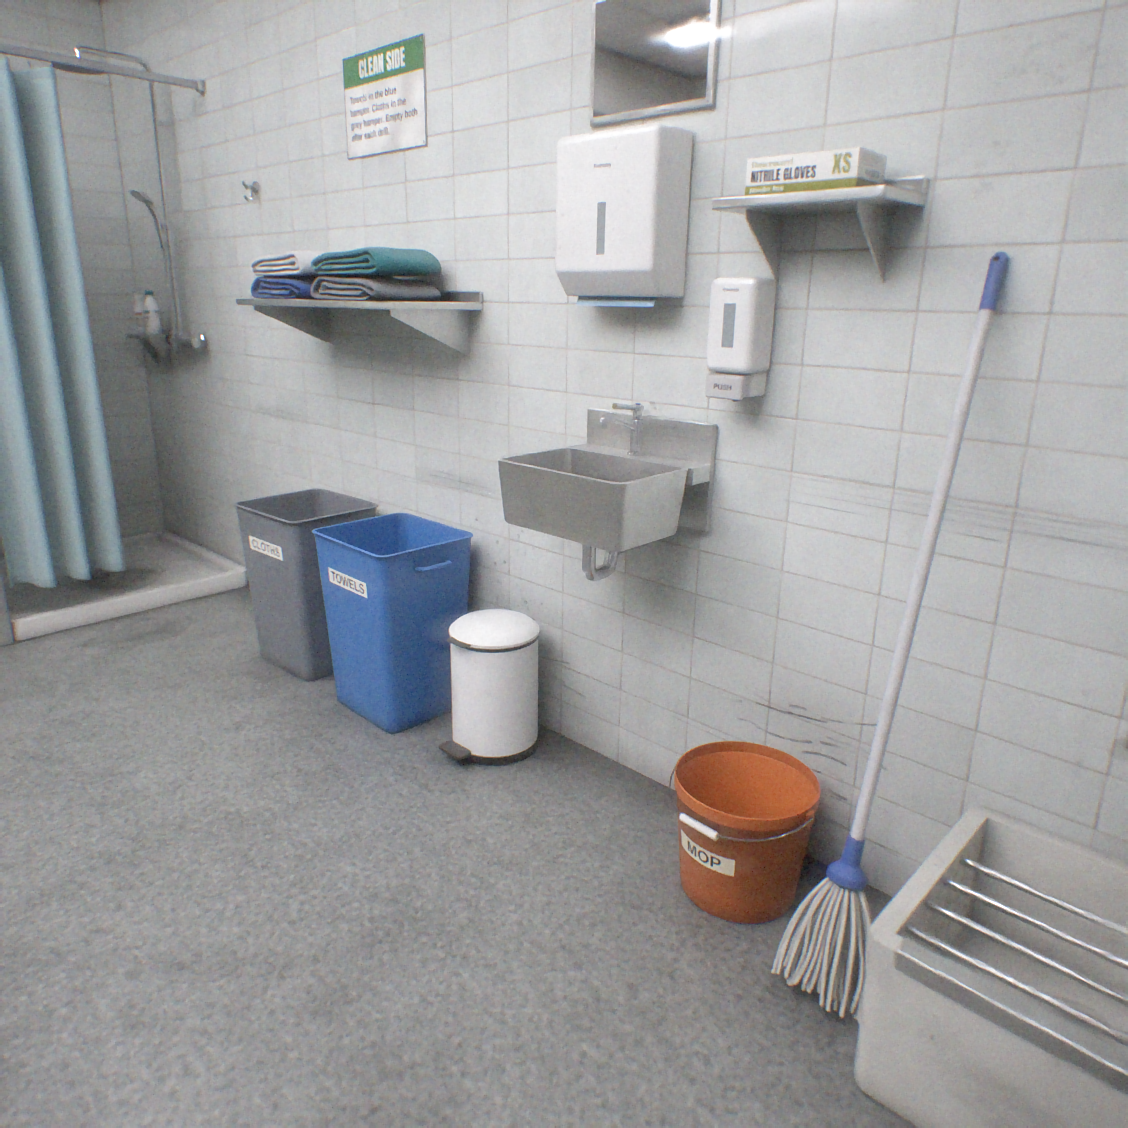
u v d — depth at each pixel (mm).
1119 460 1360
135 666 2868
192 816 2051
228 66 2990
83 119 3649
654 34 1772
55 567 3184
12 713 2537
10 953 1619
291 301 2446
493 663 2207
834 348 1653
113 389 3965
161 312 3799
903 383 1574
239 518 2797
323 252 2540
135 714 2542
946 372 1517
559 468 2061
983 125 1399
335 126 2627
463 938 1674
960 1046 1217
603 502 1705
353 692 2548
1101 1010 1452
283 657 2837
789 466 1773
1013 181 1385
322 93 2639
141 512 4178
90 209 3740
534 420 2275
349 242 2698
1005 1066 1174
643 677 2185
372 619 2357
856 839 1495
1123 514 1371
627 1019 1492
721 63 1697
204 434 3741
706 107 1740
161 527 4265
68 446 2998
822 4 1539
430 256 2338
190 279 3531
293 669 2810
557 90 1998
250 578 2854
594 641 2287
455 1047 1431
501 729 2266
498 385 2348
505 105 2121
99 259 3808
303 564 2637
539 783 2213
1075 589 1442
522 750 2317
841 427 1676
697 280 1837
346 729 2474
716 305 1708
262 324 3188
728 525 1908
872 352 1603
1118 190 1291
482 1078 1375
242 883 1821
